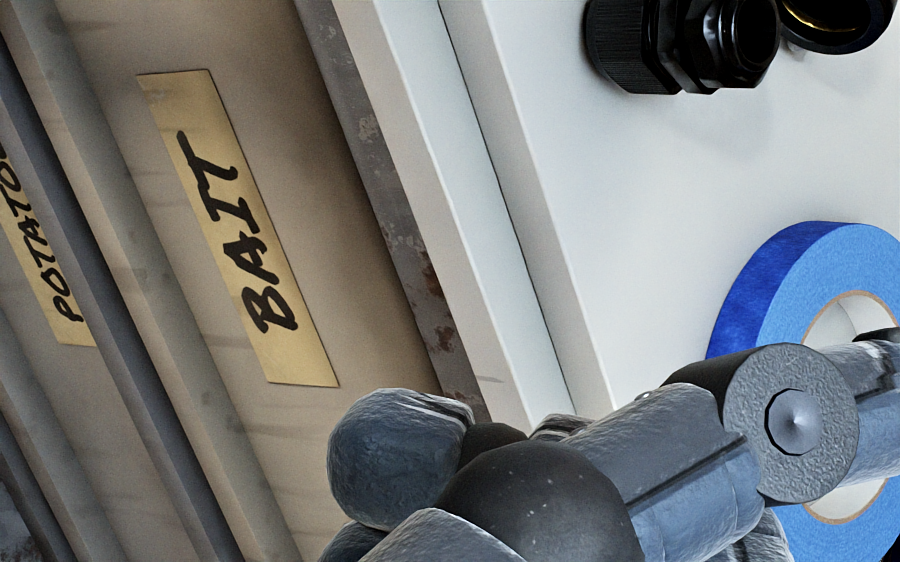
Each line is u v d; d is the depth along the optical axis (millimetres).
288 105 788
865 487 637
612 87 541
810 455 194
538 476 181
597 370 549
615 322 550
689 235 574
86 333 1009
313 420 901
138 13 810
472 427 225
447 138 518
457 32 512
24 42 834
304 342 870
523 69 512
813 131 620
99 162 863
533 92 516
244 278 869
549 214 527
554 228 528
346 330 849
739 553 201
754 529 207
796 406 193
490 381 555
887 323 635
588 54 532
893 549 662
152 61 822
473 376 588
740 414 191
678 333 573
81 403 1054
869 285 619
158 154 856
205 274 886
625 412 193
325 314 851
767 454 192
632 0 511
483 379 557
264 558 956
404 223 568
